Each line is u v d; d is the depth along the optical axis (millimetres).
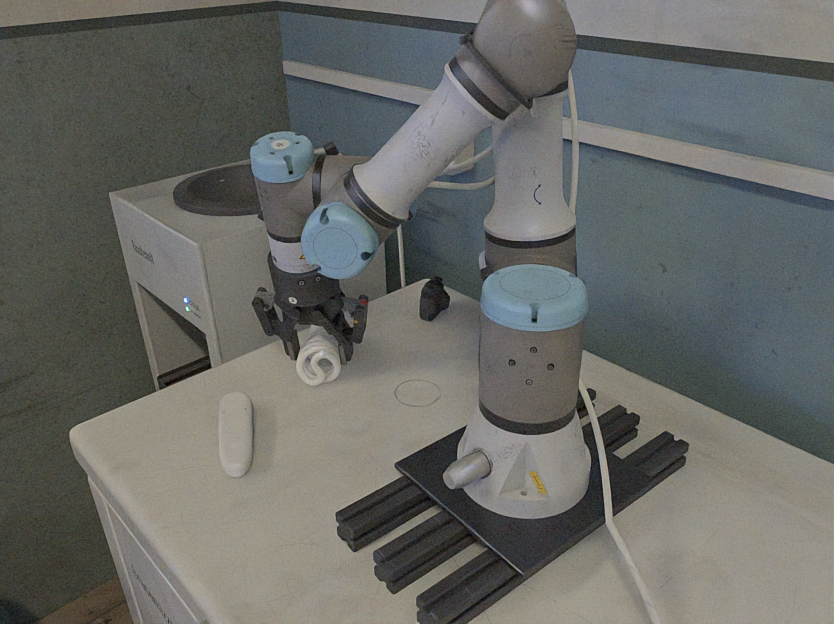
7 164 1176
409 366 939
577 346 600
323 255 595
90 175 1272
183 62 1314
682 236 917
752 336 892
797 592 617
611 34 894
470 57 527
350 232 581
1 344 1269
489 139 1107
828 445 867
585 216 1020
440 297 1026
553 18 498
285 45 1427
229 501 726
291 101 1480
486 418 645
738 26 779
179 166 1378
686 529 682
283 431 824
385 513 667
